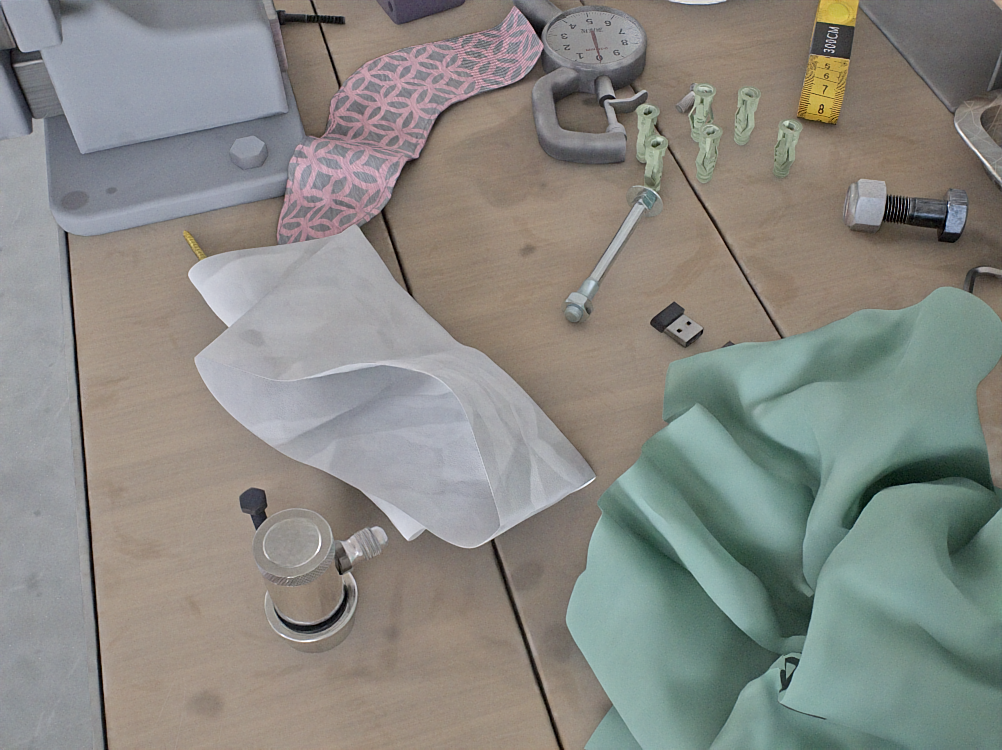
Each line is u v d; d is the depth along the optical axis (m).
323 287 0.491
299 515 0.392
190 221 0.567
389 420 0.466
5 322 1.664
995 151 0.540
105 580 0.442
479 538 0.426
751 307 0.522
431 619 0.428
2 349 1.632
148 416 0.491
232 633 0.426
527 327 0.518
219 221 0.566
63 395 1.576
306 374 0.448
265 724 0.404
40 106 0.569
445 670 0.415
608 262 0.526
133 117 0.568
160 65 0.551
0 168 1.880
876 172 0.577
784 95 0.618
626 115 0.610
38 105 0.569
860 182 0.540
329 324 0.476
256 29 0.552
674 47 0.647
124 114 0.566
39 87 0.561
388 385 0.487
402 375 0.492
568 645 0.420
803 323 0.515
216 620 0.430
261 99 0.582
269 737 0.401
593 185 0.576
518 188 0.576
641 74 0.632
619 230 0.538
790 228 0.553
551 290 0.532
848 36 0.614
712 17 0.664
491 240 0.553
